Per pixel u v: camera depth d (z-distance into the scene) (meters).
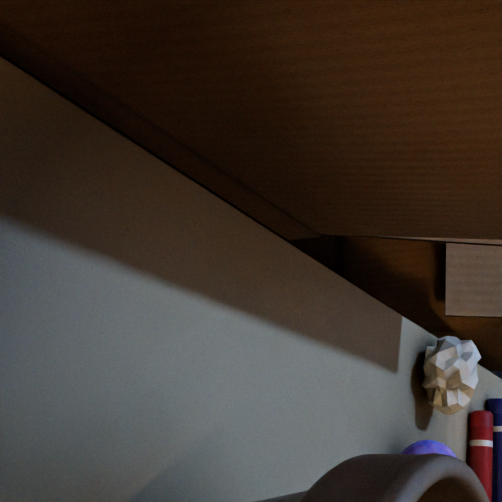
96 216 0.199
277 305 0.283
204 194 0.243
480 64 0.219
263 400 0.272
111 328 0.203
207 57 0.241
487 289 0.605
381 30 0.209
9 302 0.173
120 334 0.206
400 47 0.216
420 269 0.688
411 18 0.200
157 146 0.328
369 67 0.231
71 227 0.191
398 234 0.413
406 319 0.408
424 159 0.297
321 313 0.316
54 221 0.186
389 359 0.384
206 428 0.240
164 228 0.224
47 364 0.183
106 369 0.200
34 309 0.180
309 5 0.202
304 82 0.247
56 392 0.185
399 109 0.256
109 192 0.204
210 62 0.244
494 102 0.240
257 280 0.270
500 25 0.197
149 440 0.215
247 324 0.263
